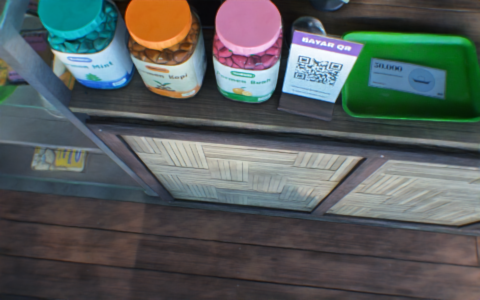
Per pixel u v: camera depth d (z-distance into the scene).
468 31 0.807
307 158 0.884
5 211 1.612
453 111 0.745
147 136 0.807
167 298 1.503
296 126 0.740
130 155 0.960
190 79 0.684
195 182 1.227
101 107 0.753
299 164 0.935
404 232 1.581
